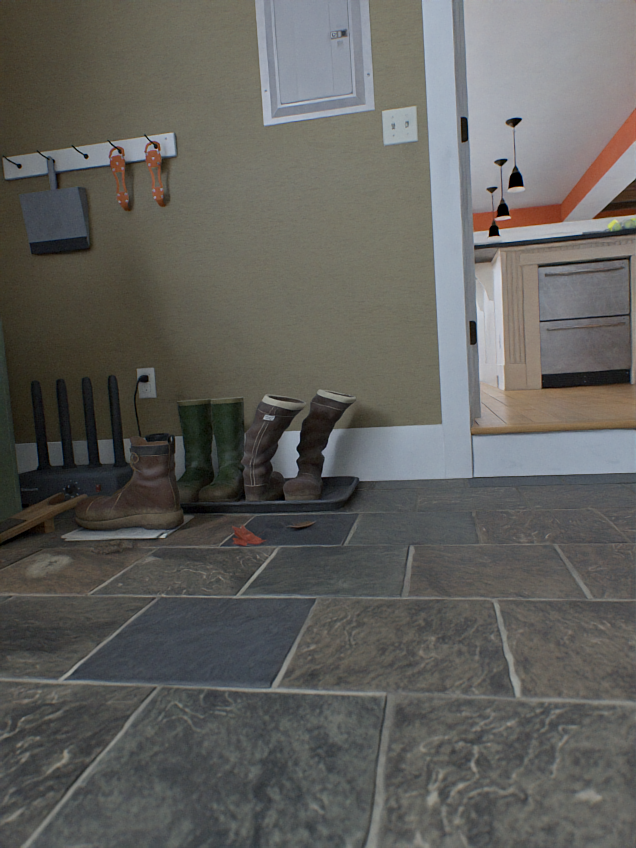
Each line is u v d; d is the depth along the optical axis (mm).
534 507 1616
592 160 6892
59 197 2205
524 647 838
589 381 4223
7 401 1704
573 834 507
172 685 801
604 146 6450
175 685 800
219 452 1980
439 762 608
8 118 2277
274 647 886
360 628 933
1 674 857
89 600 1131
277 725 691
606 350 4166
